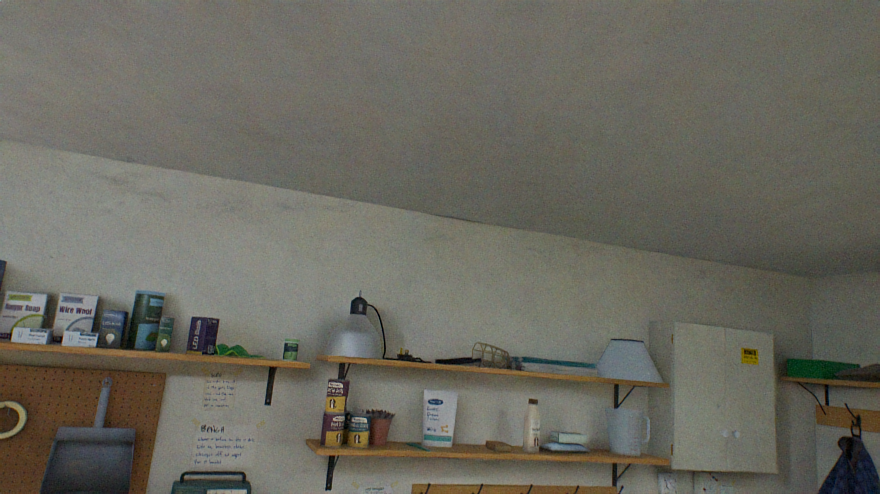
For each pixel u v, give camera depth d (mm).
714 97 1291
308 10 1086
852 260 2735
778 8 977
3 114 1761
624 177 1850
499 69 1241
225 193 2225
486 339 2517
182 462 2053
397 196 2280
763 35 1053
